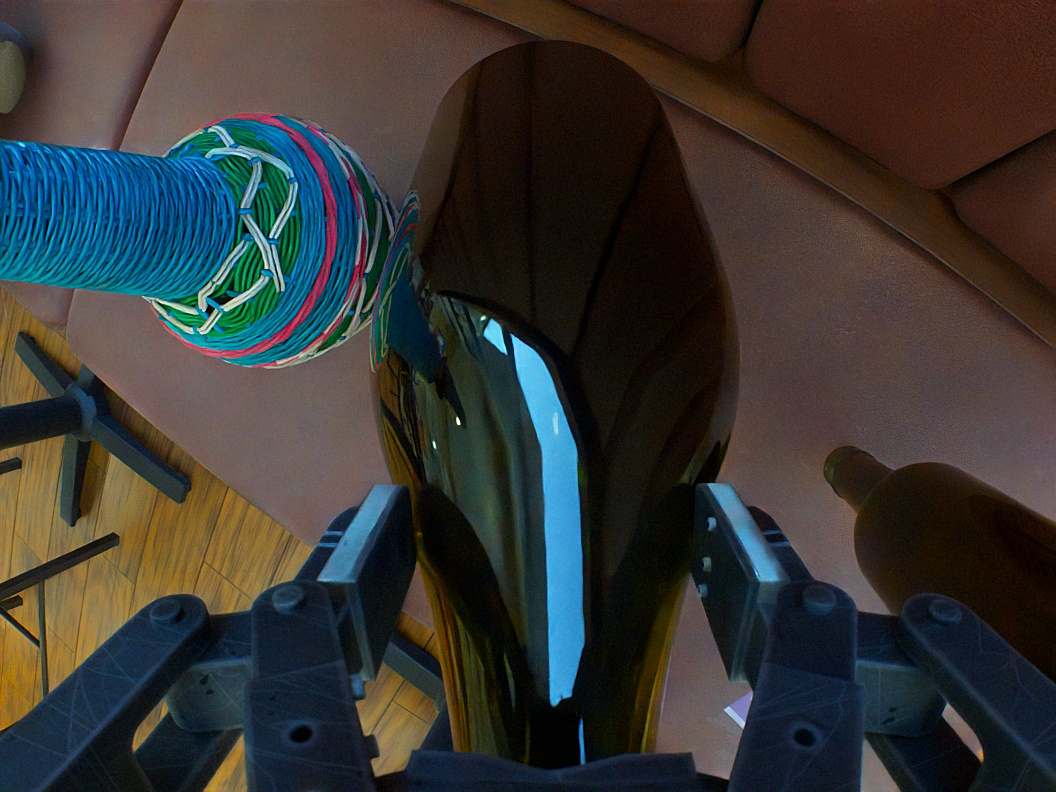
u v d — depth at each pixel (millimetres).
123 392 422
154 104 376
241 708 75
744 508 104
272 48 346
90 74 387
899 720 68
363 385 369
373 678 92
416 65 328
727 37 255
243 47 351
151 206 159
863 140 258
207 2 353
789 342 306
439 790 51
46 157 126
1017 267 315
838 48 203
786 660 64
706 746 354
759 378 314
